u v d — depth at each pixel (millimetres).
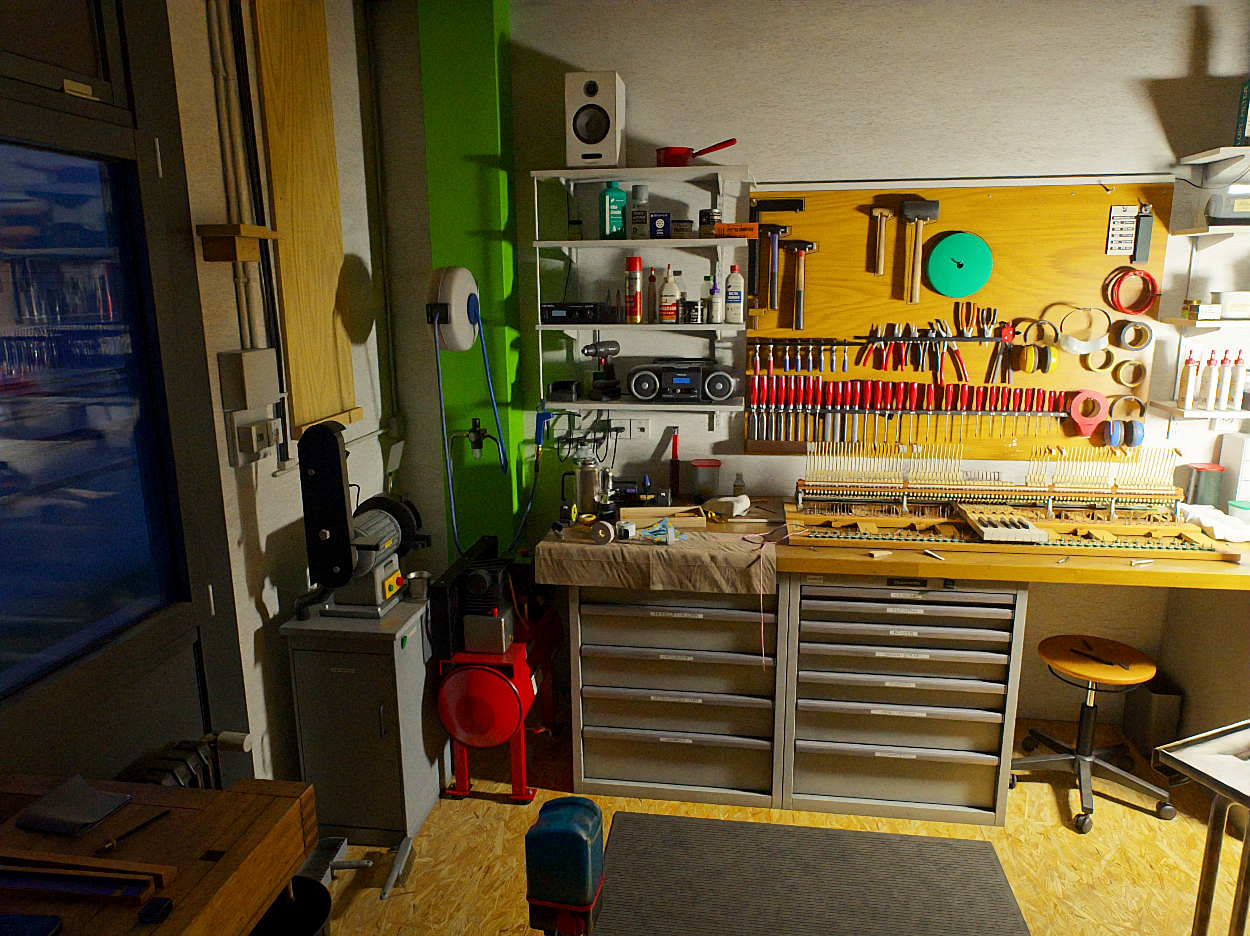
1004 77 2952
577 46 3128
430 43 3007
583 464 3087
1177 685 3132
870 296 3151
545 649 3083
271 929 2069
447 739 3004
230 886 1298
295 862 1489
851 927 2330
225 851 1359
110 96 1955
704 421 3360
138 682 2103
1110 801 2886
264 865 1389
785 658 2738
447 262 3167
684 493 3434
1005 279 3073
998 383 3153
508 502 3337
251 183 2468
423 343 3455
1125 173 2963
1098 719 3392
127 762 2072
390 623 2558
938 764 2767
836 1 2976
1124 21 2865
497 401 3255
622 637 2830
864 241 3113
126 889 1253
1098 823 2771
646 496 3151
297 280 2715
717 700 2804
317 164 2823
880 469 3302
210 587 2282
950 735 2740
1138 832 2725
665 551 2698
